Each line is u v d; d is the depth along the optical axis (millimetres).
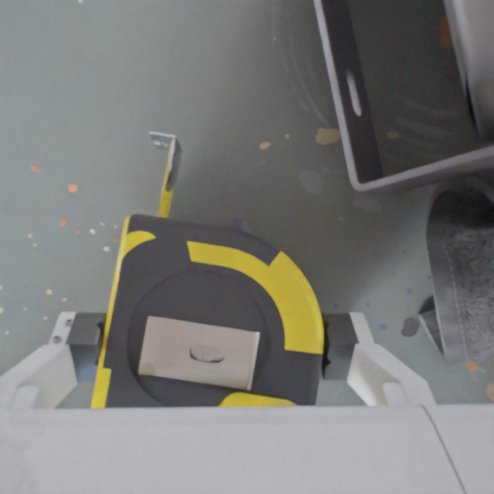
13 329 200
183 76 211
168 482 110
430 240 189
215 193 207
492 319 187
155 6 213
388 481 113
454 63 214
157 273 163
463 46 118
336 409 129
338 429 123
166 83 210
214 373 156
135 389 159
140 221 164
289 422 124
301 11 214
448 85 213
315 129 210
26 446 115
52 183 205
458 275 183
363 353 158
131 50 211
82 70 210
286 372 161
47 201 205
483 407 132
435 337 199
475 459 119
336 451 118
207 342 157
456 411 130
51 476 110
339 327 167
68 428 120
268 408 129
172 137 177
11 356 199
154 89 210
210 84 211
